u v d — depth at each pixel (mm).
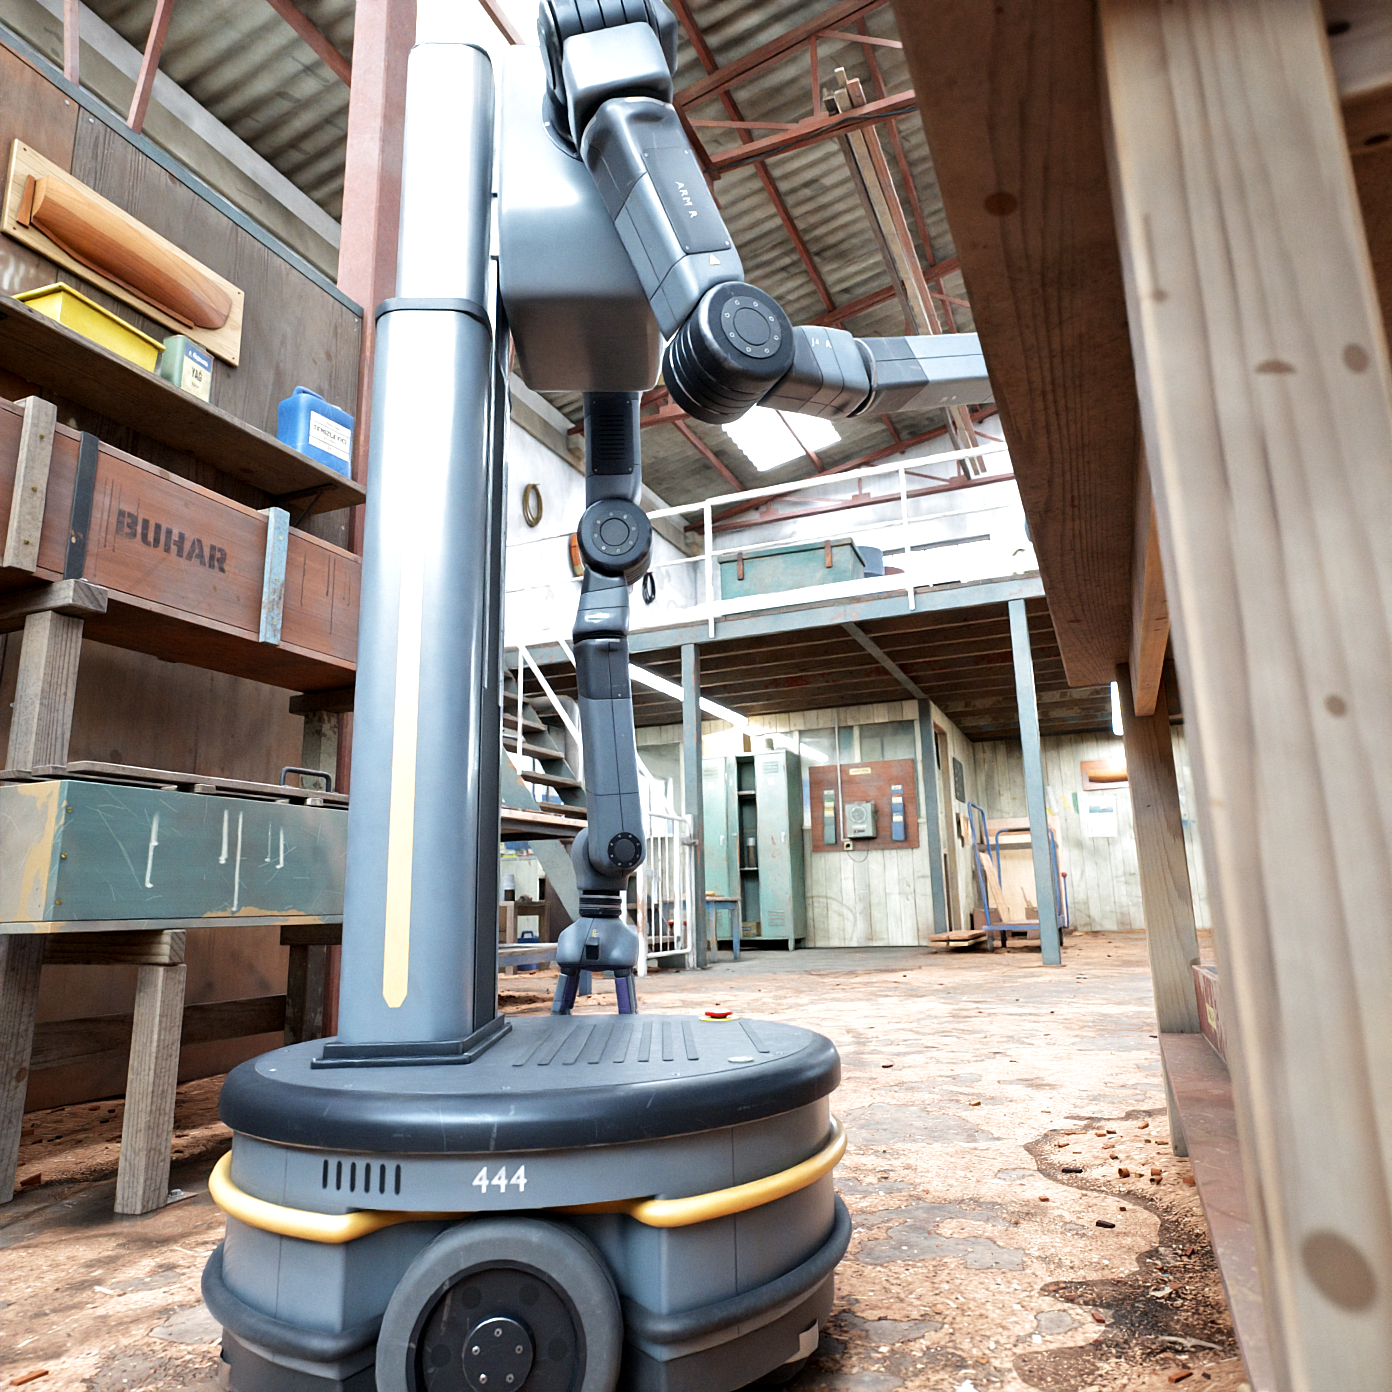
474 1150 696
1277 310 329
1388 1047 278
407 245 1078
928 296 8577
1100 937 9326
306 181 7307
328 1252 715
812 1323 821
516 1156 708
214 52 6265
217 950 2445
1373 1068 278
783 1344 779
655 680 7693
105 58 5864
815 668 7922
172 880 1441
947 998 4012
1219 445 327
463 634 975
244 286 2764
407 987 887
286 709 2743
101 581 1661
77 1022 1809
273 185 7100
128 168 2454
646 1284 727
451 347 1033
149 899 1403
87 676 2206
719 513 13616
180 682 2432
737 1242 757
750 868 8951
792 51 6917
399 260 1083
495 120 1176
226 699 2556
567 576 10542
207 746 2485
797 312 10103
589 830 1315
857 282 9793
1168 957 1481
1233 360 331
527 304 1077
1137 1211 1240
